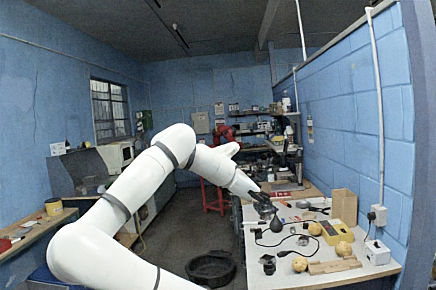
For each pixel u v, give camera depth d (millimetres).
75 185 2913
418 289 777
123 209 447
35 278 1919
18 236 1682
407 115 807
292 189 2024
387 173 983
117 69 4381
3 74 1838
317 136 1960
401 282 859
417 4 653
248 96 5762
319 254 1077
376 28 912
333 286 872
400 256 874
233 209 2583
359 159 1256
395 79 851
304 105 2250
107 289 334
